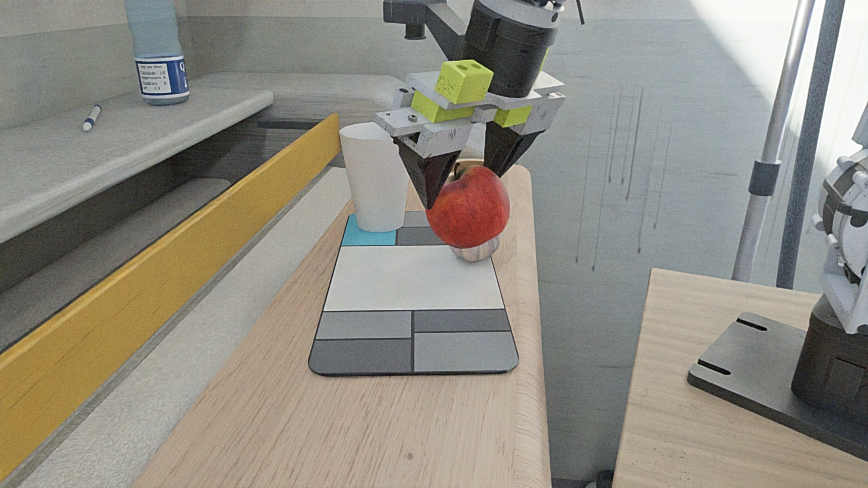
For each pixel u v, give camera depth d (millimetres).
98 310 412
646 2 1051
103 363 421
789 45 810
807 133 778
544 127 496
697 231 1209
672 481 367
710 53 1071
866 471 375
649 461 383
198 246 543
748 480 368
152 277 474
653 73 1097
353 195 684
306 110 986
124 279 439
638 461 383
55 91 839
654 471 375
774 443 397
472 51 409
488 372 448
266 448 380
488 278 586
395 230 698
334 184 902
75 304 396
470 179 465
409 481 355
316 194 854
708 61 1077
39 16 804
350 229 701
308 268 616
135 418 425
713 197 1176
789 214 823
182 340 510
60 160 596
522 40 389
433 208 473
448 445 382
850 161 386
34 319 599
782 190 1153
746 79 1081
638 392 446
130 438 409
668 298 577
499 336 491
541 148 1181
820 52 743
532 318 535
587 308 1313
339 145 979
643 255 1245
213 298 575
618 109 1132
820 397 411
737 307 561
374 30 1131
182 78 848
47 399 370
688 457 386
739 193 1166
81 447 393
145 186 985
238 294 589
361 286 571
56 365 376
